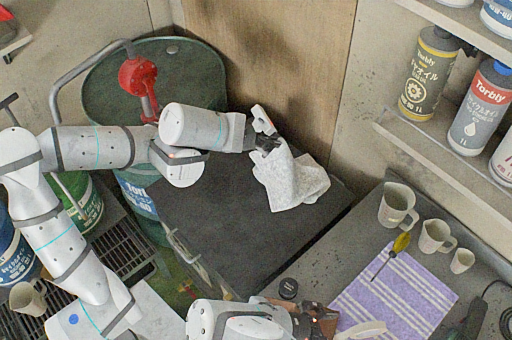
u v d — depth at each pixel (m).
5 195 1.686
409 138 0.832
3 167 0.699
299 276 1.087
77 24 1.471
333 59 1.147
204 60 1.602
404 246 1.094
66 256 0.764
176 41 1.691
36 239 0.744
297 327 0.785
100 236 1.953
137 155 0.975
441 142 0.824
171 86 1.511
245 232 1.224
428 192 1.143
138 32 1.705
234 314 0.673
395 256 1.074
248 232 1.223
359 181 1.391
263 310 0.758
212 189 1.322
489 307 1.000
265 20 1.284
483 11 0.532
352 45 1.058
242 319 0.657
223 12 1.442
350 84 1.153
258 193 1.309
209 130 0.944
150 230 1.990
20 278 1.591
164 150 0.958
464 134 0.766
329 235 1.162
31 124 1.586
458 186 0.767
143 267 1.892
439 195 1.112
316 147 1.482
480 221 1.031
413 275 1.070
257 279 1.130
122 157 0.942
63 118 1.692
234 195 1.306
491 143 0.820
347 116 1.246
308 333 0.796
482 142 0.762
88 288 0.784
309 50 1.205
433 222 1.173
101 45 1.611
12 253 1.496
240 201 1.292
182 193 1.315
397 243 1.095
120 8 1.565
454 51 0.709
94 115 1.429
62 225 0.772
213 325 0.675
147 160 1.031
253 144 1.067
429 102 0.814
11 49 1.110
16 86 1.434
